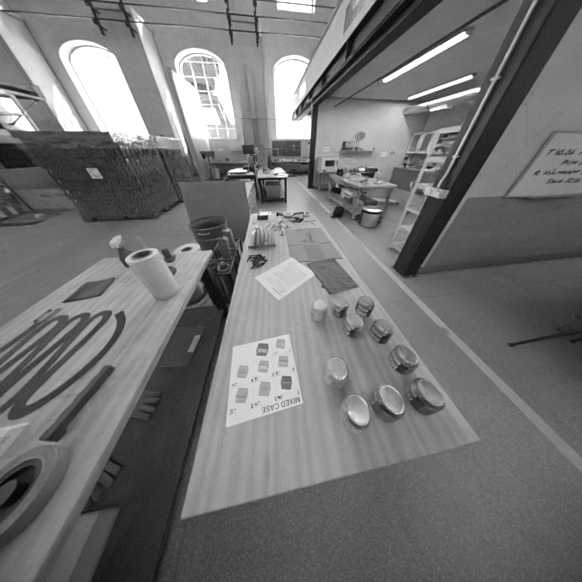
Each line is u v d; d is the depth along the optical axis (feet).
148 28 18.749
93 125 23.245
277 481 1.193
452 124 14.309
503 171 3.993
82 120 22.762
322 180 18.537
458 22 5.894
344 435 1.384
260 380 1.713
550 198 4.732
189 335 3.553
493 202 4.511
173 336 3.535
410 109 15.046
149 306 2.185
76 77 21.086
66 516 0.935
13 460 1.028
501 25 6.042
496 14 5.546
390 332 1.882
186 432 2.341
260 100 21.712
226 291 4.681
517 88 2.967
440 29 6.238
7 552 0.852
